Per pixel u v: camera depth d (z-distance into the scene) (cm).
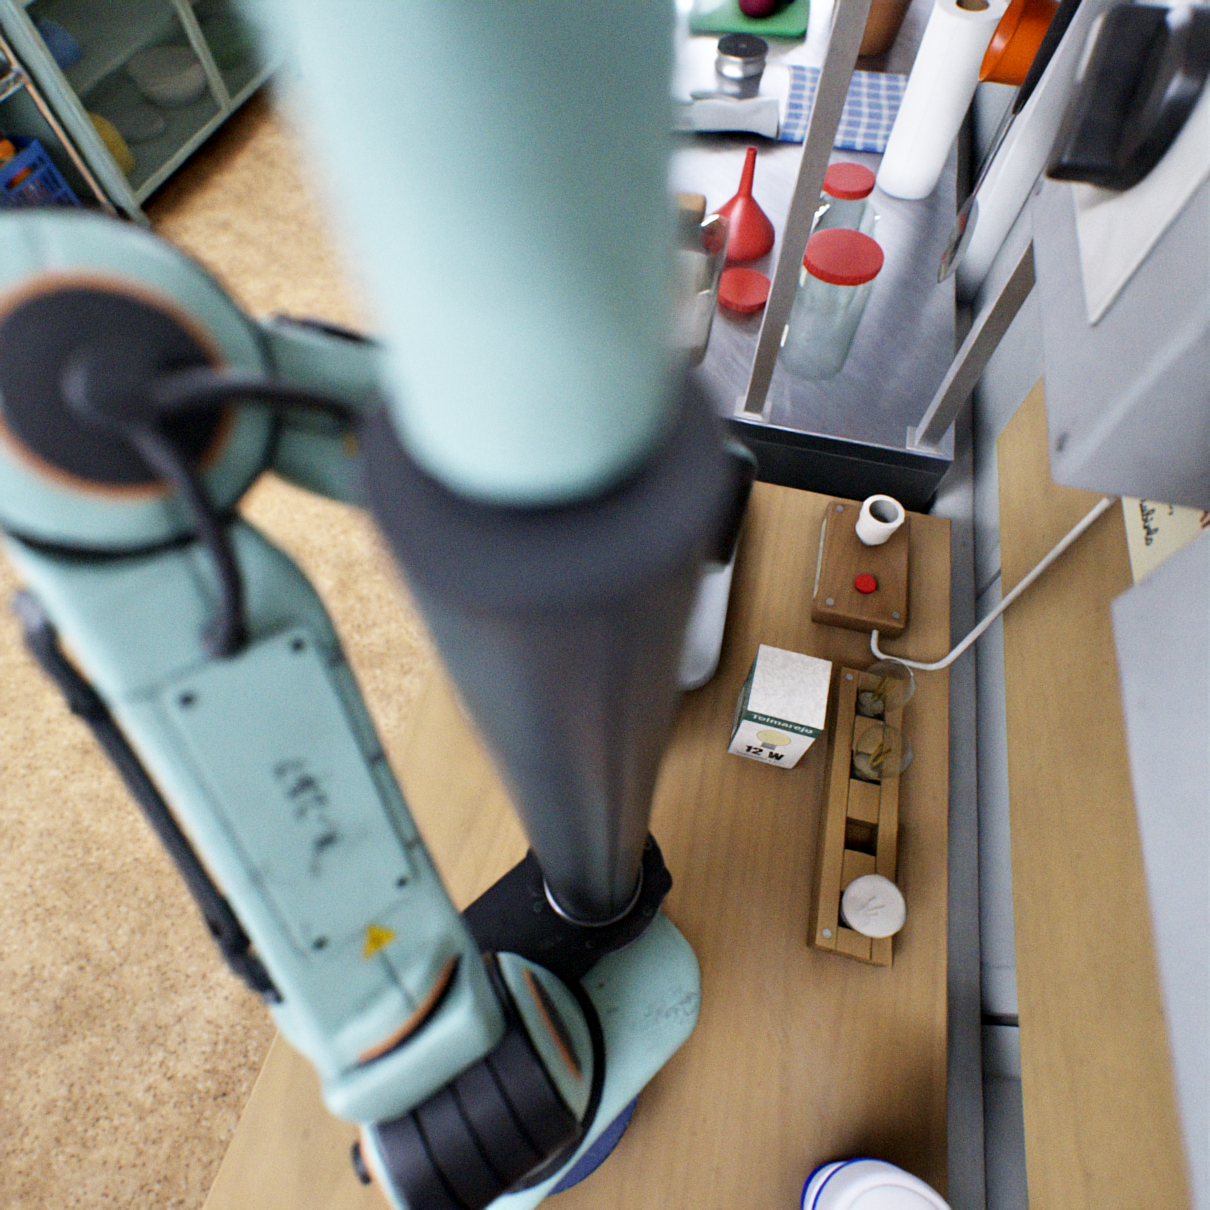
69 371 12.5
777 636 72.2
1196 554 21.8
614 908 38.0
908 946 57.8
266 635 17.3
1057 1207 38.0
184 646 16.1
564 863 24.1
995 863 65.5
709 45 134.5
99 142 223.1
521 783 15.8
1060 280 35.9
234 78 270.5
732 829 62.6
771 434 86.0
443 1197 25.2
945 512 89.9
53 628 15.7
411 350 6.5
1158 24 27.7
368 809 20.4
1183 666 21.3
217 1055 128.6
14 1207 118.6
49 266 12.4
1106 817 40.4
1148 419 28.0
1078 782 43.8
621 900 36.9
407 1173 24.9
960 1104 59.1
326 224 257.2
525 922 41.3
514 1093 26.0
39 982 134.8
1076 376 31.9
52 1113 124.8
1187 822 19.9
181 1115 124.3
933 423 79.4
